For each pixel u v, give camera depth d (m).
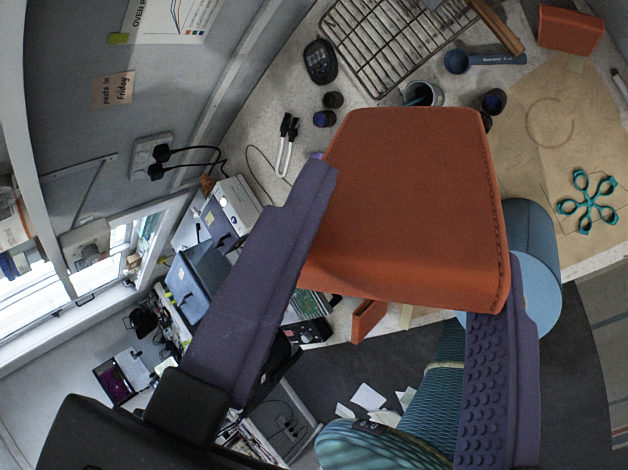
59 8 0.201
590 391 0.988
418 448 0.392
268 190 0.705
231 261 0.946
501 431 0.057
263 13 0.414
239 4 0.384
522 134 0.341
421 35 0.370
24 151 0.145
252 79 0.606
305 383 2.569
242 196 0.710
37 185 0.182
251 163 0.707
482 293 0.073
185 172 0.794
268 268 0.064
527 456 0.052
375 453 0.407
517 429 0.056
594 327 0.925
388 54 0.413
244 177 0.744
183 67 0.447
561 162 0.319
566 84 0.276
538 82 0.299
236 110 0.690
